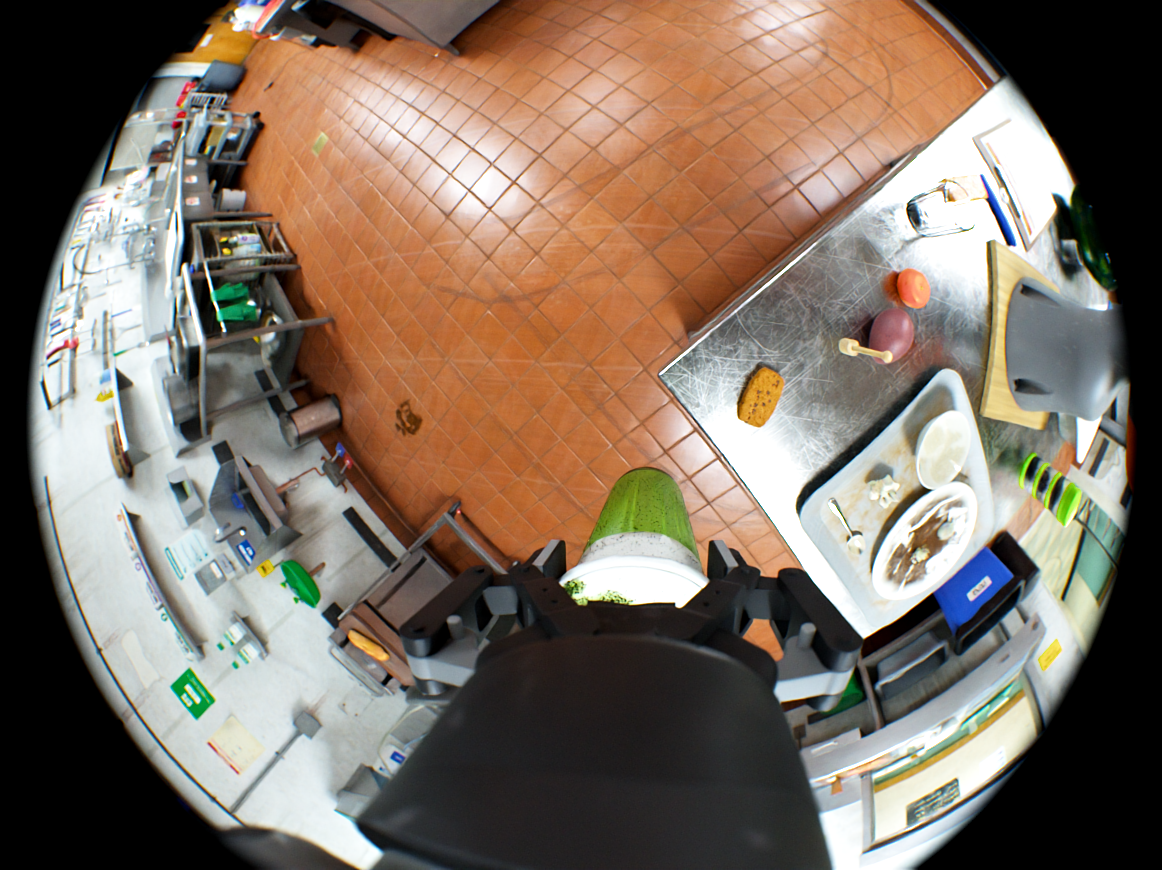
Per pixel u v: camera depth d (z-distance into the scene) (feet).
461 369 5.034
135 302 2.434
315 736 2.521
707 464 4.522
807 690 0.195
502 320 4.605
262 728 1.914
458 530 5.485
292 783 1.533
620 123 3.257
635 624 0.302
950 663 2.810
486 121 3.587
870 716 3.589
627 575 0.459
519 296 4.427
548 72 3.099
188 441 3.280
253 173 4.909
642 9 2.275
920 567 1.253
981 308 0.785
